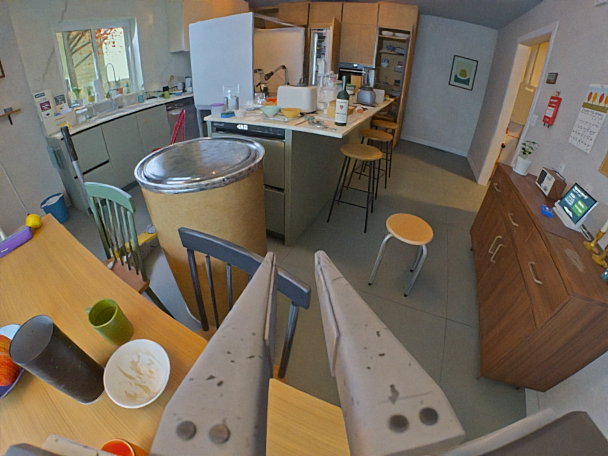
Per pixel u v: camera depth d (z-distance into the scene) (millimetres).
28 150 1672
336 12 3312
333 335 74
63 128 907
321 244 1979
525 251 951
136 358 431
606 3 622
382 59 3730
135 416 358
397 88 4135
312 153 1783
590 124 899
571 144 1100
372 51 3499
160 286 1543
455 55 3336
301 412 411
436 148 4442
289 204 1703
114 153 2218
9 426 253
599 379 547
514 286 968
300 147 1568
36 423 280
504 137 2827
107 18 1855
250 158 992
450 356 1214
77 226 2010
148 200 880
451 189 2962
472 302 1524
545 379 781
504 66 2508
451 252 1955
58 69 1642
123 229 2011
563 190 1054
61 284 585
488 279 1302
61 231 794
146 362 439
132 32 2276
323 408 419
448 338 1311
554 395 750
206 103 2817
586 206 787
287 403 425
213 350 62
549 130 1394
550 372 749
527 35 1716
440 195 2792
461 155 4299
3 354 313
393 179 3039
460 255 1927
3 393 284
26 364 232
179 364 467
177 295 1499
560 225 874
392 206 2501
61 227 815
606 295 522
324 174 2181
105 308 480
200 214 882
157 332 521
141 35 2330
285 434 375
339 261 1834
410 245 2011
